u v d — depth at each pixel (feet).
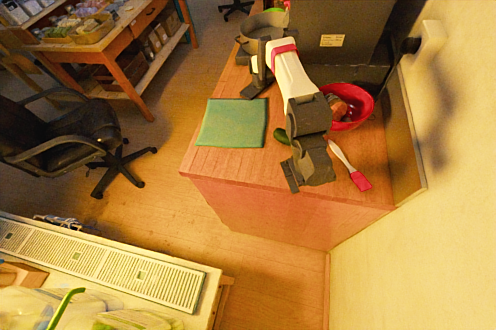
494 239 0.984
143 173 5.784
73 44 4.800
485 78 1.161
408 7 2.225
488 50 1.168
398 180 1.828
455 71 1.398
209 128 2.575
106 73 6.307
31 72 6.292
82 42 4.678
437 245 1.330
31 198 5.804
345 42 2.127
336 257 3.516
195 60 8.482
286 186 2.056
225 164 2.283
